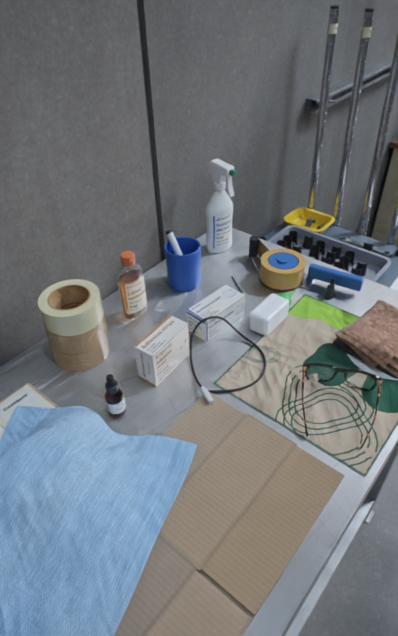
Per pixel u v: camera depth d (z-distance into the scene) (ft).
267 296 3.608
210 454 2.536
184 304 3.557
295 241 5.019
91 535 2.119
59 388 2.949
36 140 2.672
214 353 3.152
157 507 2.306
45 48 2.491
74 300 3.063
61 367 3.067
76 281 3.010
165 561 2.121
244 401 2.832
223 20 3.438
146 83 3.172
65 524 2.083
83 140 2.920
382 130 4.406
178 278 3.587
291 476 2.425
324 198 6.315
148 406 2.823
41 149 2.720
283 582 2.066
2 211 2.691
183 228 4.115
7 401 2.840
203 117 3.712
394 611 4.577
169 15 3.037
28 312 3.148
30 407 2.792
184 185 3.879
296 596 2.022
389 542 5.074
